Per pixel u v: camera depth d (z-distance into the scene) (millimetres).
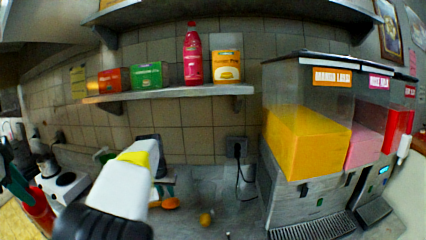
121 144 807
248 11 597
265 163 528
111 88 570
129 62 696
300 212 415
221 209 593
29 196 116
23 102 847
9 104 679
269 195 446
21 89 814
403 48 505
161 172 455
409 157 266
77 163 865
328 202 403
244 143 709
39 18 254
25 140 748
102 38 555
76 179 590
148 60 689
